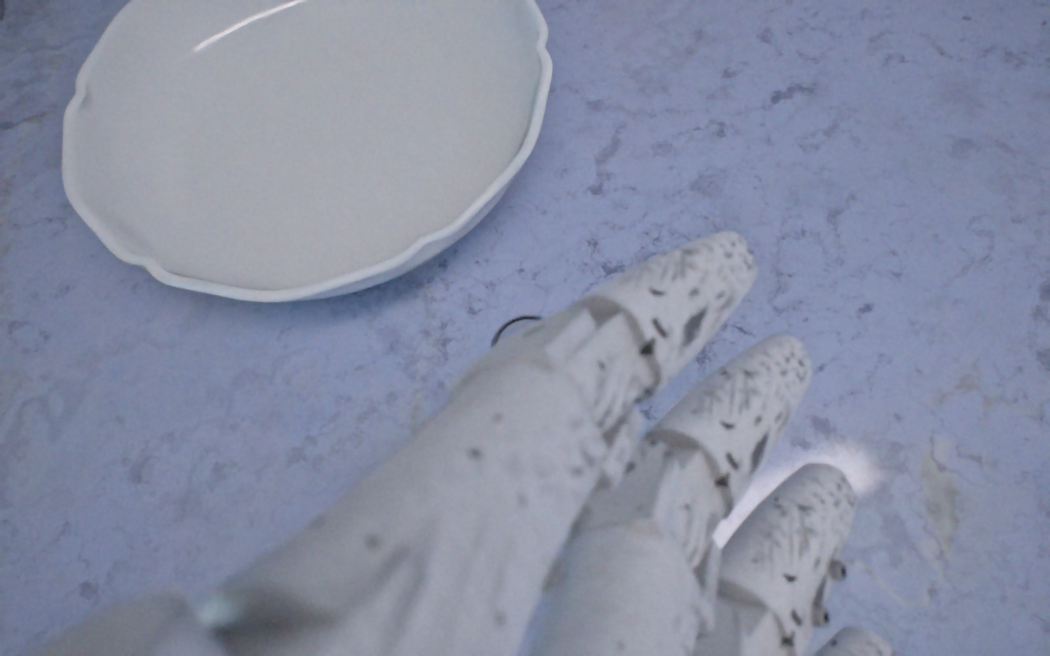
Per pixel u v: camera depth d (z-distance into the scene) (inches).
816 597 2.50
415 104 10.47
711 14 11.45
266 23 11.15
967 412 7.95
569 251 9.44
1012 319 8.45
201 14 10.60
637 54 11.14
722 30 11.25
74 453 8.60
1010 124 9.87
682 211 9.61
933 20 10.97
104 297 9.70
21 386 9.12
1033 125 9.83
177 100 10.43
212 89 10.76
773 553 2.50
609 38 11.37
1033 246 8.90
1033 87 10.16
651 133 10.33
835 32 11.02
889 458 7.77
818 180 9.67
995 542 7.27
